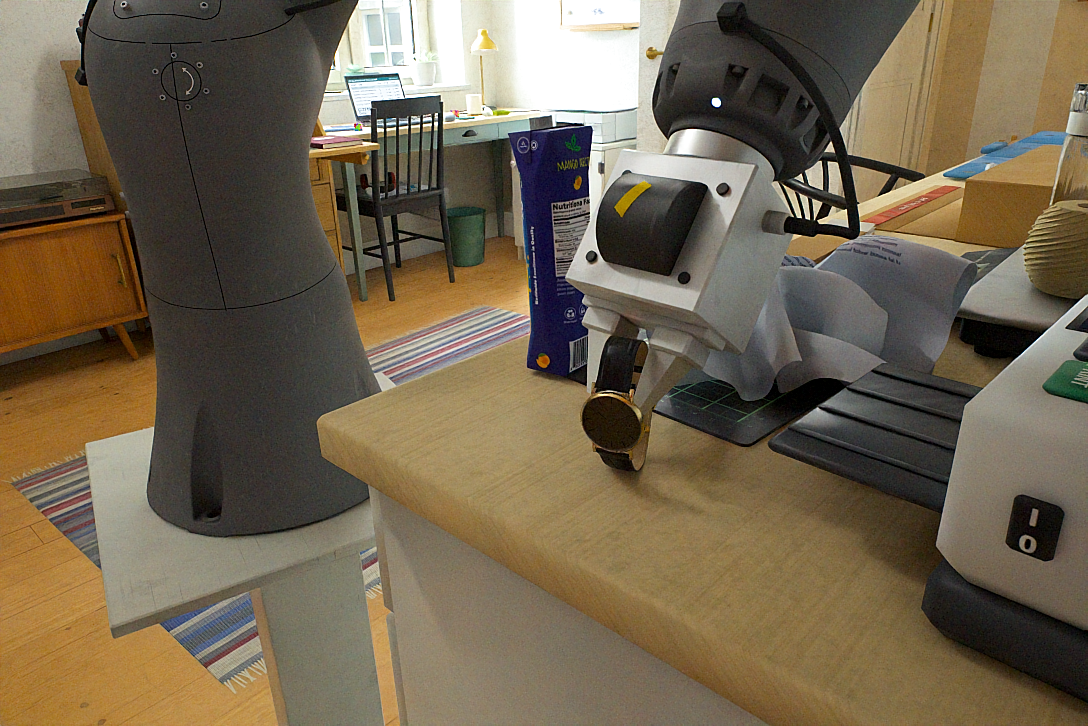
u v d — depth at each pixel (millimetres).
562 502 387
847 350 456
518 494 395
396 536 498
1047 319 498
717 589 324
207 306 601
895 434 350
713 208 368
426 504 420
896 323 514
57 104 2877
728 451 431
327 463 664
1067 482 240
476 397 504
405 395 510
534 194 482
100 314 2802
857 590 321
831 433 352
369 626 816
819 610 310
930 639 294
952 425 357
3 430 2429
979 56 4135
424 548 478
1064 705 264
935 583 286
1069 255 517
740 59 368
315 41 630
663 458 425
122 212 2877
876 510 374
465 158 4374
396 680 577
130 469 756
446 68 4300
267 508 645
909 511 372
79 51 2886
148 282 614
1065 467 239
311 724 816
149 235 575
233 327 612
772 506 379
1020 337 521
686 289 362
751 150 384
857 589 321
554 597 398
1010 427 248
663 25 3258
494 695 473
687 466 417
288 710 795
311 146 2921
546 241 491
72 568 1770
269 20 550
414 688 550
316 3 576
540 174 476
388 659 1483
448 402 498
